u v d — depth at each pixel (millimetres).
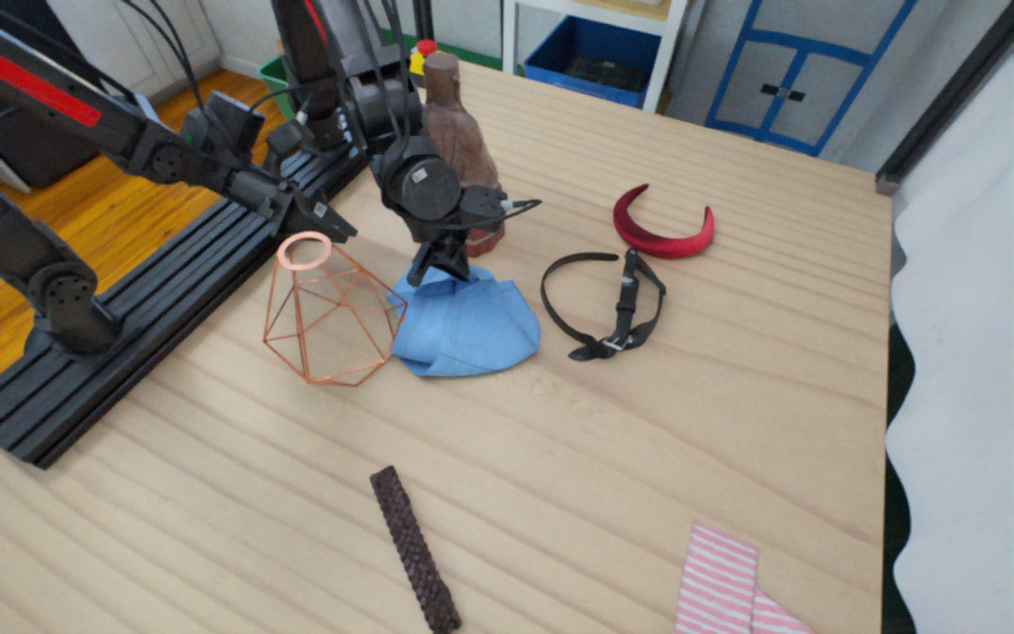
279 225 581
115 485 553
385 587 501
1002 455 462
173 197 2113
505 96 1044
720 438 605
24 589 492
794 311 725
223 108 574
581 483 569
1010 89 699
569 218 829
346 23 471
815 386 652
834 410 632
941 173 756
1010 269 556
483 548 525
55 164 2098
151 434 589
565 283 745
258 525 533
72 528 526
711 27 1588
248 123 591
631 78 1656
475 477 569
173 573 504
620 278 754
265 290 722
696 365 666
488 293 687
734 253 791
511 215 515
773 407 632
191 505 543
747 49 1591
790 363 672
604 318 708
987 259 584
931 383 605
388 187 506
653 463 585
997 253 572
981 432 484
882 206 868
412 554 470
